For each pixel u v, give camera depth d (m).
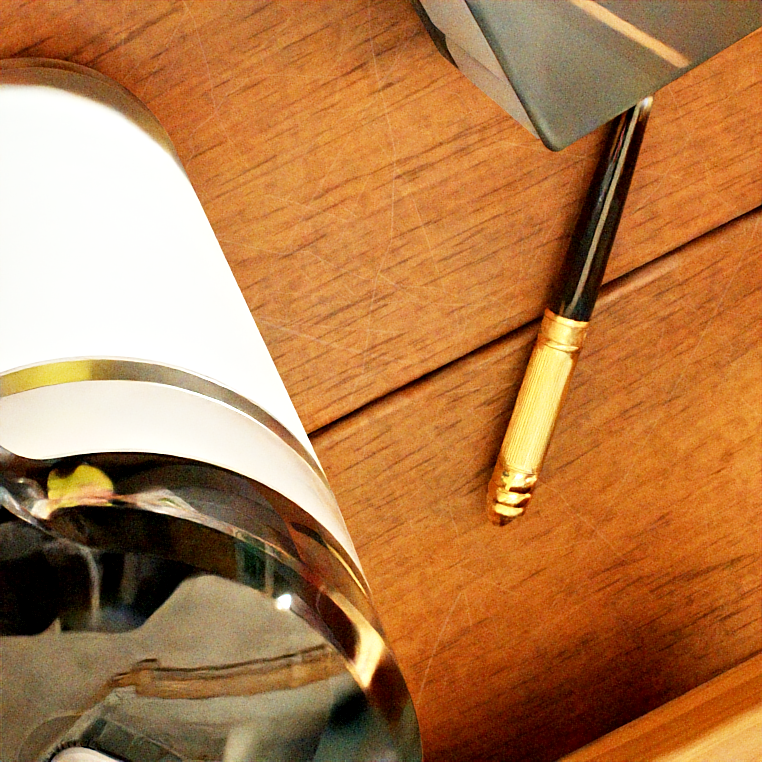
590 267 0.464
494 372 0.485
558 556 0.516
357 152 0.448
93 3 0.415
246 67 0.431
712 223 0.481
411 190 0.456
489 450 0.495
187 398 0.234
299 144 0.443
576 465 0.504
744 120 0.470
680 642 0.542
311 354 0.469
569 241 0.473
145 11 0.419
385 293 0.467
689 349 0.496
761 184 0.479
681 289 0.487
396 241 0.461
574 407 0.496
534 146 0.459
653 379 0.498
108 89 0.400
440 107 0.448
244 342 0.276
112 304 0.259
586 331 0.474
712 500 0.521
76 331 0.247
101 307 0.257
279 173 0.445
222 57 0.429
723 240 0.484
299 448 0.248
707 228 0.482
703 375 0.501
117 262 0.278
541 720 0.542
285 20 0.428
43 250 0.279
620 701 0.546
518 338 0.483
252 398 0.248
